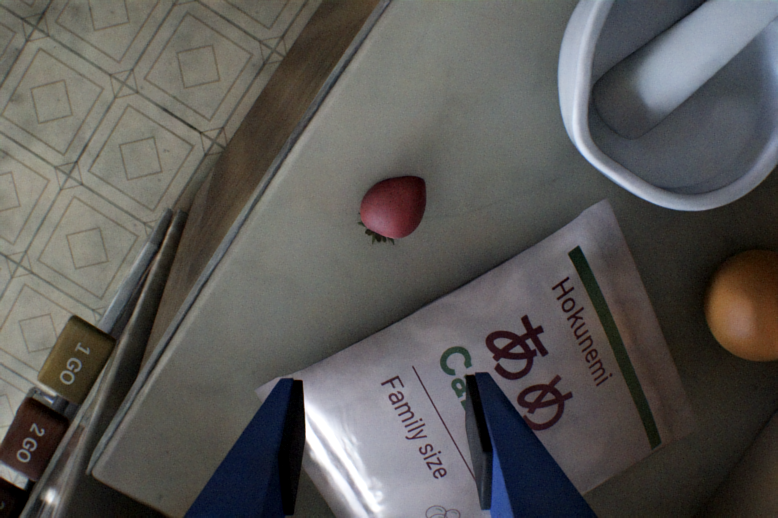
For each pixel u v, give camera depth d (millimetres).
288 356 335
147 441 334
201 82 1119
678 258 354
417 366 312
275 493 141
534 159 333
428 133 323
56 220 1129
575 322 316
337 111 316
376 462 324
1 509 681
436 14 313
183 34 1100
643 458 347
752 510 357
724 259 358
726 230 355
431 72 318
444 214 332
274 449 145
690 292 359
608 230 326
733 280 326
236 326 329
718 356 369
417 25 313
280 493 148
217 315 327
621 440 333
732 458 385
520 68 323
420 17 313
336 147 319
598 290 320
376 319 338
